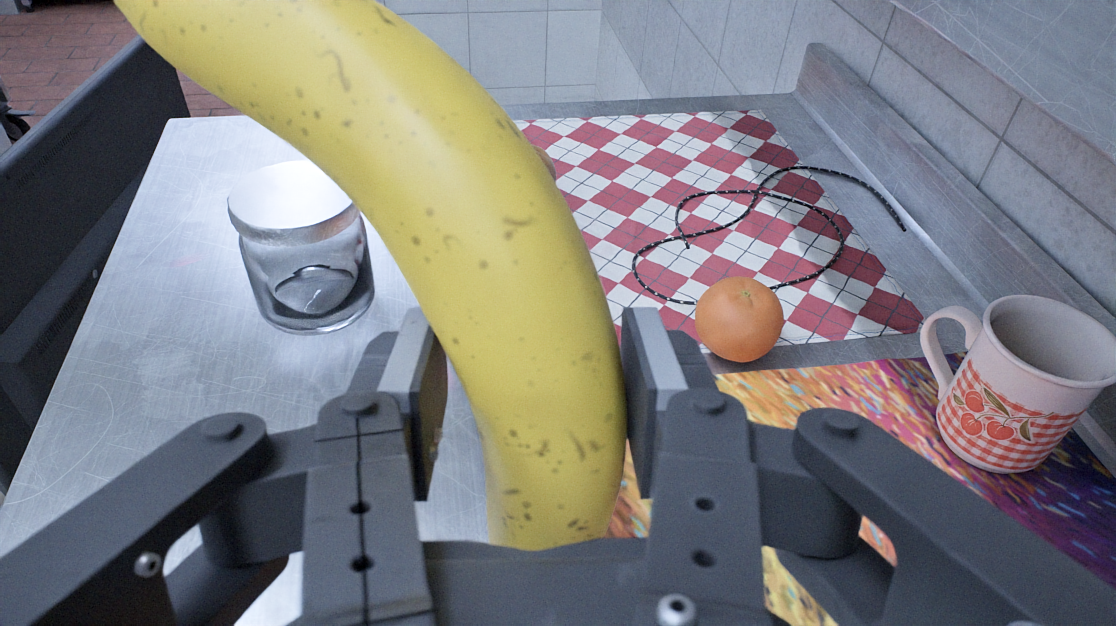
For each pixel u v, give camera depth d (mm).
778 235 670
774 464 108
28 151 1276
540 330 125
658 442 120
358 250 631
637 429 132
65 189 1376
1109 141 189
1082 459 495
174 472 97
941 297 616
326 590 72
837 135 805
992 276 598
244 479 102
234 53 125
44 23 3151
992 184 627
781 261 642
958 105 659
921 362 557
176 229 643
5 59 2884
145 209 663
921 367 553
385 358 138
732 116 837
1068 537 450
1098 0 190
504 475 138
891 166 716
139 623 88
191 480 96
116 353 532
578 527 138
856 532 110
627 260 635
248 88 127
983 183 637
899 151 702
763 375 540
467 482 463
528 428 131
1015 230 586
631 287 608
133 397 503
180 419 491
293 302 580
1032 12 210
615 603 78
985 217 602
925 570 88
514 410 130
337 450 102
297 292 589
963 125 655
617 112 835
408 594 71
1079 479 483
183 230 642
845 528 108
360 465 90
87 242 1439
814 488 106
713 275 624
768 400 522
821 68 826
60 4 3310
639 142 785
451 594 79
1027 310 467
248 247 628
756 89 1052
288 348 543
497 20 1859
